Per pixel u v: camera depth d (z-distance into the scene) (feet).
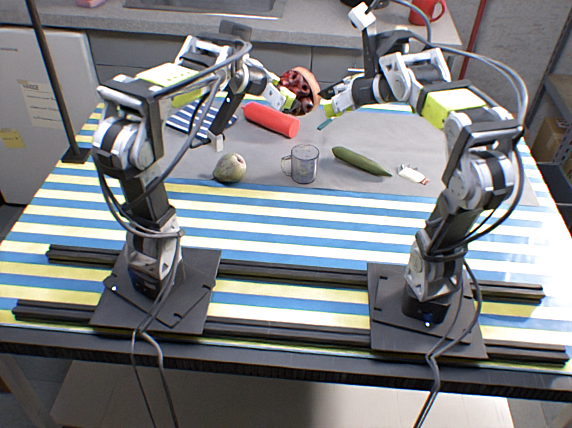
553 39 6.933
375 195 4.038
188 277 3.133
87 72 5.583
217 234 3.633
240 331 2.916
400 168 4.292
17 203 7.128
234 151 4.395
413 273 2.843
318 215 3.831
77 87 5.724
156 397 4.451
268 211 3.841
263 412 4.393
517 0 6.625
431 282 2.907
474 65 7.294
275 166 4.262
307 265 3.316
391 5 5.741
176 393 4.488
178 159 2.307
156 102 2.205
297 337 2.910
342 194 4.029
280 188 4.052
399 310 3.014
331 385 4.612
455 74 7.416
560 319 3.197
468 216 2.446
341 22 5.296
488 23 6.865
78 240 3.529
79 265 3.344
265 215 3.806
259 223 3.738
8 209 7.232
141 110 2.198
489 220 3.874
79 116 5.997
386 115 4.960
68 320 2.985
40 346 2.949
